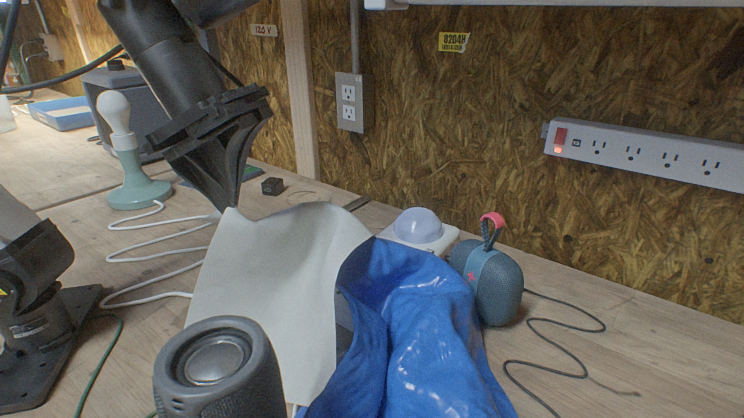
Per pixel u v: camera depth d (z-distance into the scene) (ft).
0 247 1.302
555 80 1.948
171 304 1.845
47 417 1.343
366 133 2.815
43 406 1.379
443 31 2.200
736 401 1.404
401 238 2.044
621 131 1.760
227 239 1.345
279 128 3.388
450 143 2.433
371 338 1.203
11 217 1.360
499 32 2.023
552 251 2.289
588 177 2.021
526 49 1.976
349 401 1.153
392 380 1.214
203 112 1.057
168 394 0.713
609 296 1.904
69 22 5.234
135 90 3.166
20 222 1.385
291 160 3.450
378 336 1.244
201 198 2.837
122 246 2.279
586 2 1.019
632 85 1.766
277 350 1.468
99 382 1.466
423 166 2.620
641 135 1.717
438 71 2.306
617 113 1.840
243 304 1.463
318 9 2.668
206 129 1.086
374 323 1.272
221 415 0.725
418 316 1.338
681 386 1.458
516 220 2.355
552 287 1.963
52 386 1.451
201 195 2.881
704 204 1.767
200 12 1.050
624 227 2.005
